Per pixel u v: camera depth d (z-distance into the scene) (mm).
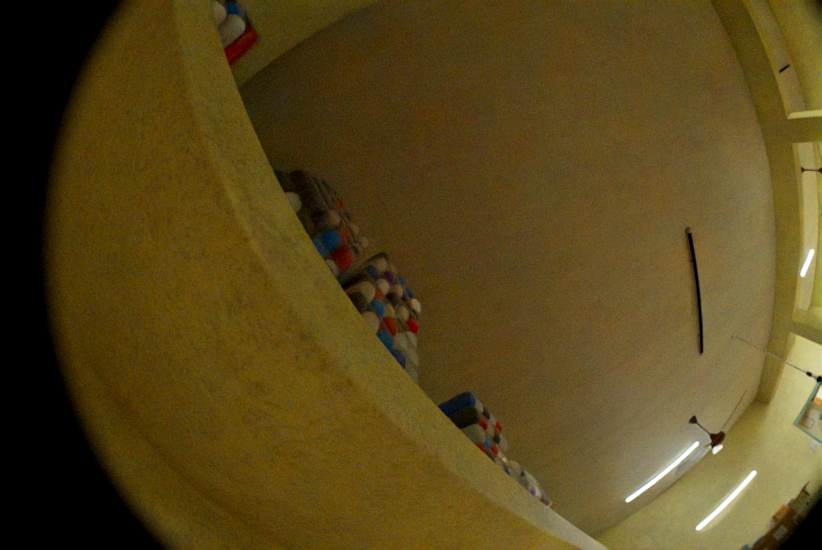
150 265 122
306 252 208
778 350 1944
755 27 923
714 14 1149
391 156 1011
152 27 79
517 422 1372
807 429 2520
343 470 183
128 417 125
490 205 1117
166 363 135
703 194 1350
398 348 384
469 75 1001
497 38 985
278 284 150
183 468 151
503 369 1277
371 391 182
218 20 214
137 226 114
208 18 139
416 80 969
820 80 1207
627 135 1176
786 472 1168
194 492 153
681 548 1392
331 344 172
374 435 181
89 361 101
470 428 477
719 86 1253
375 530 210
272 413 162
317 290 194
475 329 1207
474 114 1037
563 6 994
